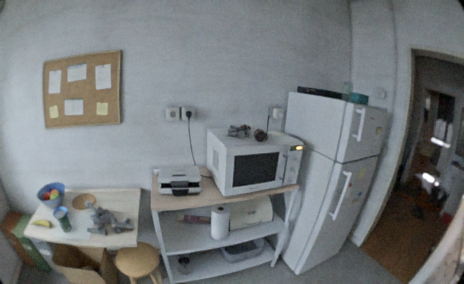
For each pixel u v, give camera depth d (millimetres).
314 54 1420
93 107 967
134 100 1069
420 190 1715
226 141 1002
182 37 1053
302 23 1295
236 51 1200
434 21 538
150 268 886
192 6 1002
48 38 681
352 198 1142
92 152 1048
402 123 1136
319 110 1098
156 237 1409
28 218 805
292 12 1237
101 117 1006
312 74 1469
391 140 1260
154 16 945
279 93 1409
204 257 1338
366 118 932
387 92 1255
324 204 1066
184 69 1124
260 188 1060
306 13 1278
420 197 1685
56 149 928
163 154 1238
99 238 707
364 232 1473
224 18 1098
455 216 500
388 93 1246
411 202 2081
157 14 946
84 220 790
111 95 994
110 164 1118
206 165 1374
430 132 3502
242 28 1160
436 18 499
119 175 1162
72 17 717
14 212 747
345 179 1014
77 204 885
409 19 799
